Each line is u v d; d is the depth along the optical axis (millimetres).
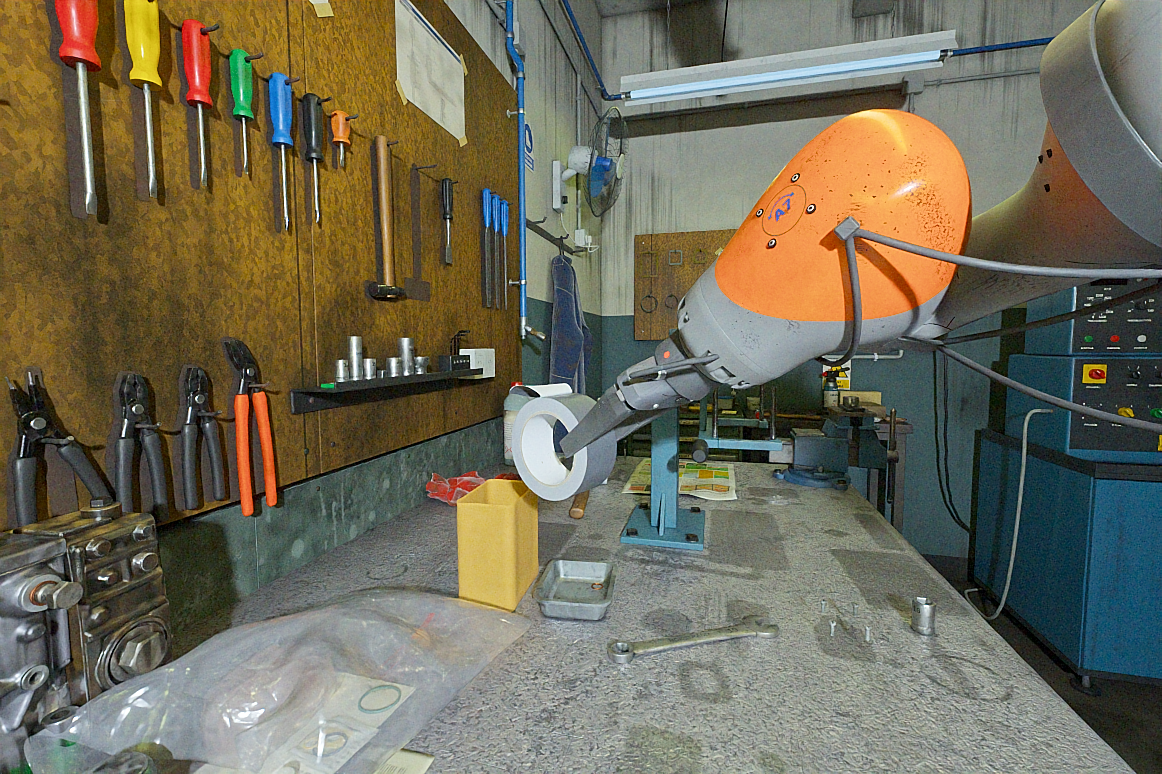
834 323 338
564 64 2334
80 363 542
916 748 467
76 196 536
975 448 2701
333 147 892
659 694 541
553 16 2170
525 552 758
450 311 1295
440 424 1256
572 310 2112
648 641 625
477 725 498
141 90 594
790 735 483
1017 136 2560
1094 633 1825
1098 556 1806
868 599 741
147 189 602
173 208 633
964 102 2608
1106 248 262
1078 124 230
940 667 584
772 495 1255
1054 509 2002
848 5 2711
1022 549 2205
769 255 339
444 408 1274
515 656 608
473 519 708
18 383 494
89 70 536
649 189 3042
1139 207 223
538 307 2041
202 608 695
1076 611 1873
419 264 1156
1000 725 495
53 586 390
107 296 565
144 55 574
